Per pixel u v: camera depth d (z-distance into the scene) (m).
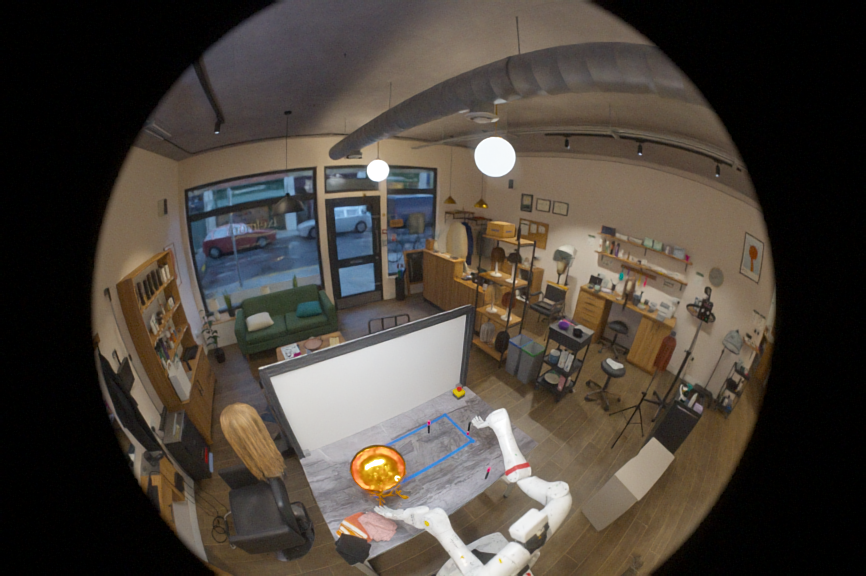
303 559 1.170
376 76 1.521
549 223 4.787
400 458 1.144
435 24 0.818
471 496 1.192
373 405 1.573
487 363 3.613
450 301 4.690
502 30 0.816
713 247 2.230
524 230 5.334
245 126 2.058
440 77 1.581
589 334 2.564
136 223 1.290
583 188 3.959
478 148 1.652
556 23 0.618
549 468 2.058
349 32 0.827
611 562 1.013
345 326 4.427
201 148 2.198
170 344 1.824
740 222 1.648
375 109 2.413
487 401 2.939
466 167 5.385
